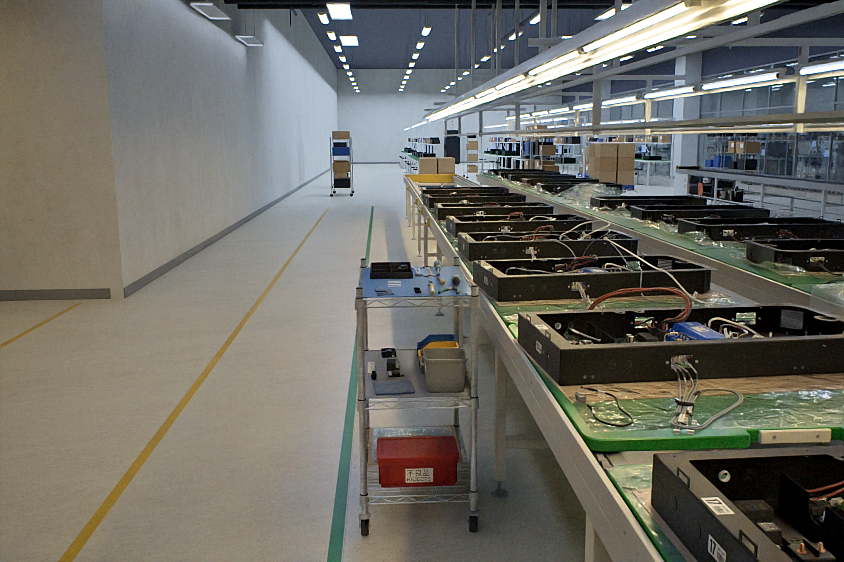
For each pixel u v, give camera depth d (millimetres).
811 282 3527
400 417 4153
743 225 4891
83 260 7248
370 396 2842
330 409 4284
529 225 5211
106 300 7249
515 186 10642
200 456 3660
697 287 3260
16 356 5384
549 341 2142
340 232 12400
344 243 11090
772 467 1401
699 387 2049
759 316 2591
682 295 2464
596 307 2958
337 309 6797
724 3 1997
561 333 2516
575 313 2510
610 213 6782
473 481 2872
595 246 4225
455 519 3038
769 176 14255
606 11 10684
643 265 3682
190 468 3527
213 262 9454
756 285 3741
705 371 2109
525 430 3956
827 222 5162
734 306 2547
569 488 3299
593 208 7210
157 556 2783
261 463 3576
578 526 2976
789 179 13262
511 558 2753
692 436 1725
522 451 3692
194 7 10060
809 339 2132
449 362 2847
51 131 7028
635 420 1825
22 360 5284
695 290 3261
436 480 2930
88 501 3211
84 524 3019
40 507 3162
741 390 2023
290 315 6578
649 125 3305
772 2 1751
